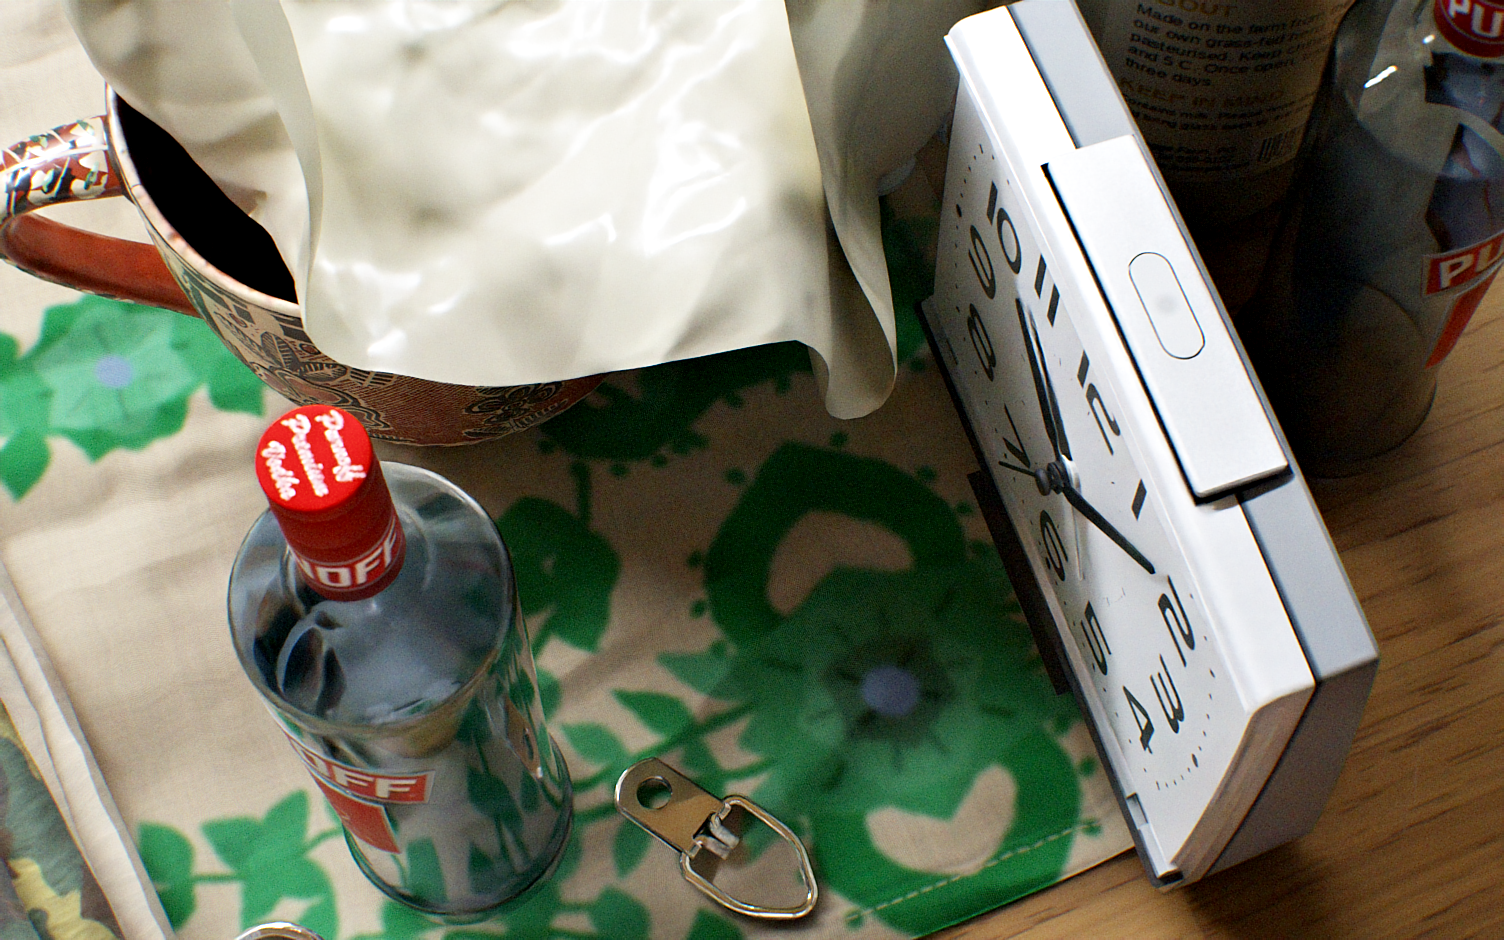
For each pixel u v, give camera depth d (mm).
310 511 302
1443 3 361
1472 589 462
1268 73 435
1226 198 480
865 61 404
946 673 457
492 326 390
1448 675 455
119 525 472
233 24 382
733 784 448
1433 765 448
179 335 489
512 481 474
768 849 443
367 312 392
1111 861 442
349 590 325
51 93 512
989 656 458
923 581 464
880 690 456
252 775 451
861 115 431
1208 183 474
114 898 434
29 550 470
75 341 489
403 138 400
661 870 442
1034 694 454
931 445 475
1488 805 445
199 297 413
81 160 413
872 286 412
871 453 475
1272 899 439
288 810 448
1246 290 489
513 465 475
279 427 306
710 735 452
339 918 439
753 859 442
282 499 302
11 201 414
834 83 394
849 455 475
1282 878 440
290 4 399
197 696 458
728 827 445
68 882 425
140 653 461
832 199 399
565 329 389
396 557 326
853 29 399
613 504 472
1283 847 443
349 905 440
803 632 461
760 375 482
